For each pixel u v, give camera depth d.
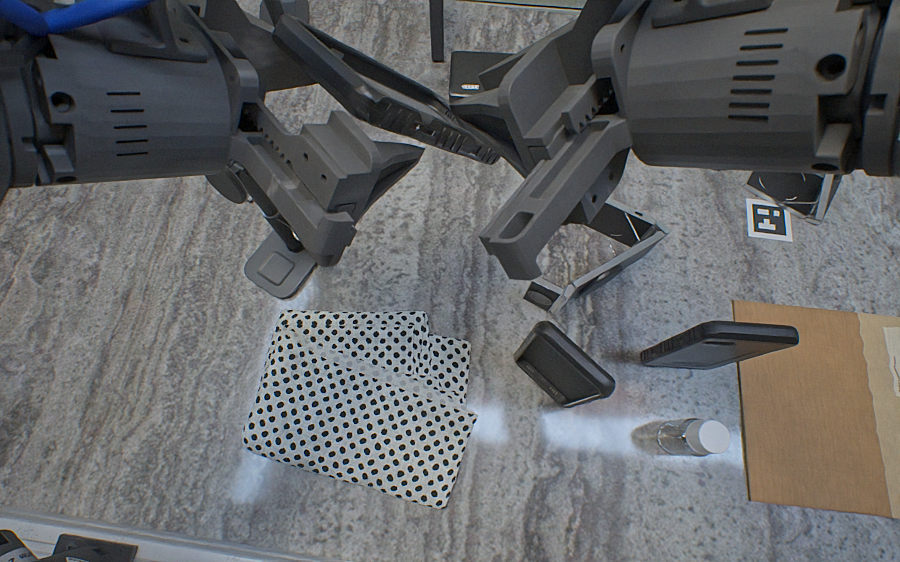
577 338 0.521
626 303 0.534
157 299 0.533
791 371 0.506
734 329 0.372
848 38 0.104
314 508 0.465
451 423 0.483
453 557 0.452
